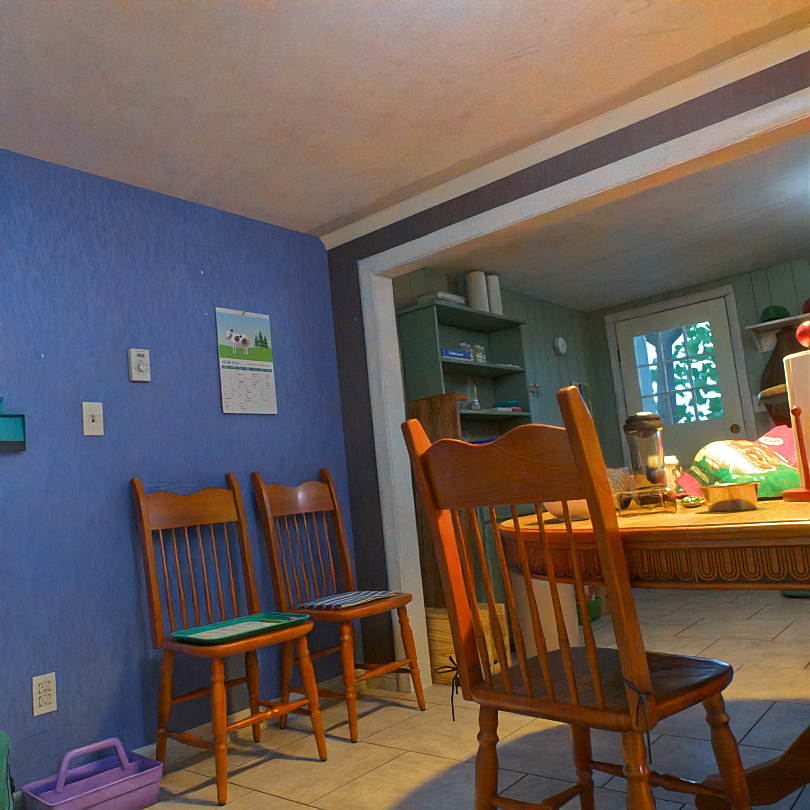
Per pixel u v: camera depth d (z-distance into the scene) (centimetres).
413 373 382.8
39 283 246.2
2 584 223.1
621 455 556.7
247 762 249.1
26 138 238.8
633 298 546.1
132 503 259.5
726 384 509.0
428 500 148.8
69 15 183.4
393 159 280.1
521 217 285.6
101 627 244.2
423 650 322.7
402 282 400.2
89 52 198.6
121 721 244.5
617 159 261.9
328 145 263.9
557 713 130.5
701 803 174.4
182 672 264.2
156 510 258.1
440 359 372.5
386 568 325.0
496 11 198.6
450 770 223.8
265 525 291.2
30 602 228.4
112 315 264.9
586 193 268.2
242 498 296.3
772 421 487.7
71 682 234.1
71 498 243.2
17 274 241.0
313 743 261.8
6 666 220.4
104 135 241.8
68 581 238.3
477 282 426.3
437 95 237.8
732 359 506.9
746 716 244.8
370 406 336.0
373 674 271.0
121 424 261.0
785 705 251.7
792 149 307.9
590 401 546.8
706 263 470.4
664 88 247.0
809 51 223.0
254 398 307.2
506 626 338.7
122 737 243.9
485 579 140.4
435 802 202.0
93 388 255.0
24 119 227.7
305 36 201.0
